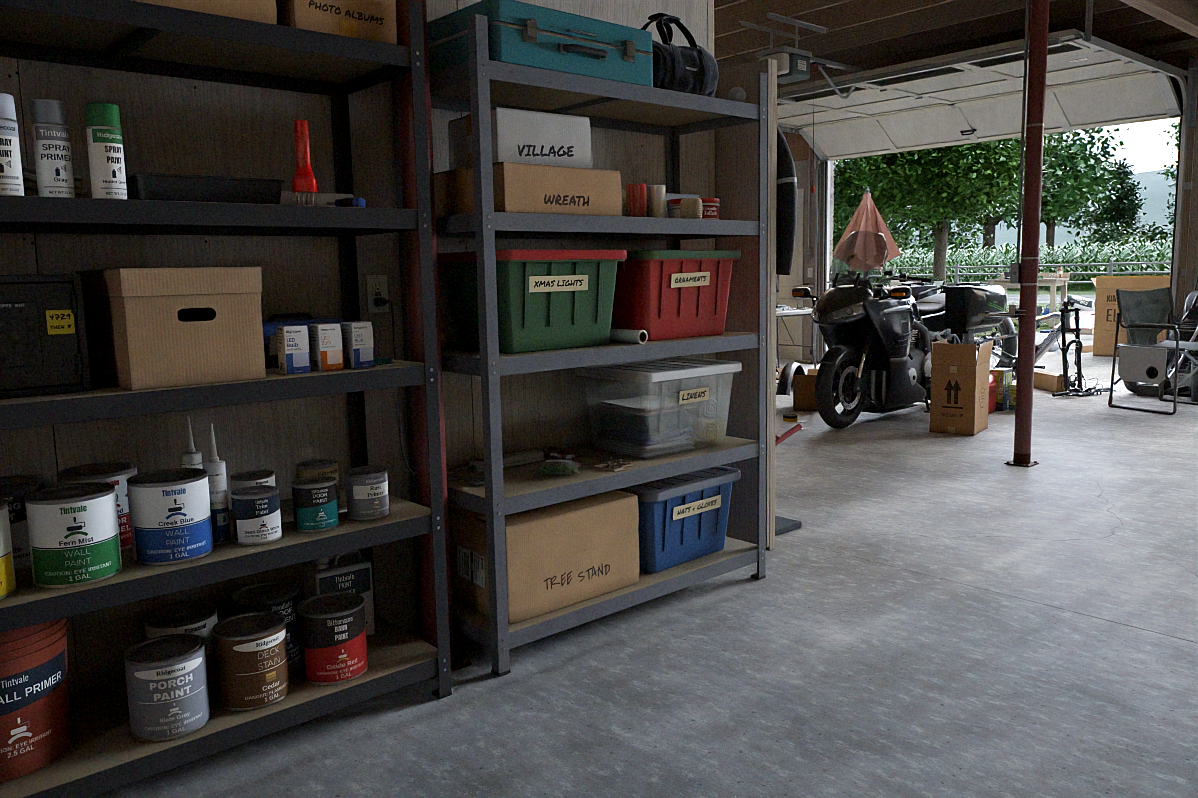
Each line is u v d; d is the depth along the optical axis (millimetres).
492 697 2493
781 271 3655
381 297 2764
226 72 2416
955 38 7801
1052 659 2659
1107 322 11146
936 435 6208
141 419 2357
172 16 1904
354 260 2680
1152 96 7866
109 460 2315
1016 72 7593
